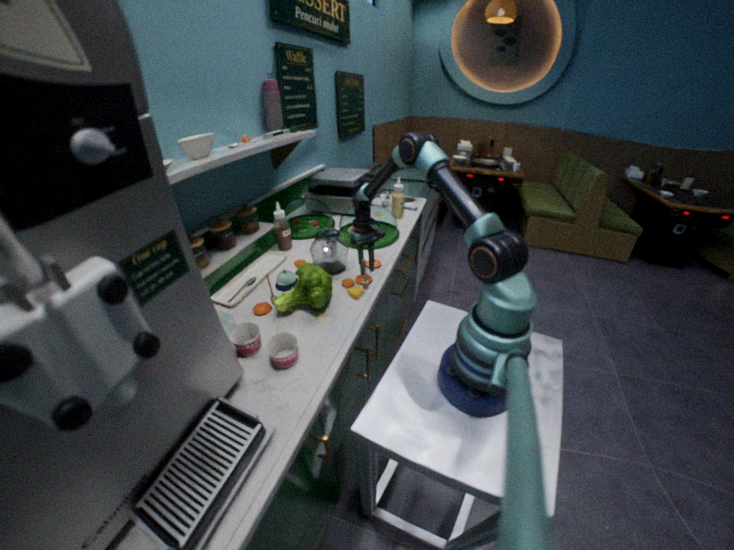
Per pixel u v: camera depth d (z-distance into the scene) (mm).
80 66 206
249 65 973
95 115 228
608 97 2644
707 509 875
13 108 177
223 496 358
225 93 909
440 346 660
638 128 2669
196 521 310
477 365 462
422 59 3303
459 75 3210
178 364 411
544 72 2849
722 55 2154
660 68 2316
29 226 195
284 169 1369
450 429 484
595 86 2643
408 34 2953
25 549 228
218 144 949
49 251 214
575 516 886
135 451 329
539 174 3542
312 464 631
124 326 264
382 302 1039
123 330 263
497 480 395
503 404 474
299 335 723
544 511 101
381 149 2714
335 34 1454
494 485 389
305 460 584
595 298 2089
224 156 750
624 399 1301
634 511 874
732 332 1624
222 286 915
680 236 2272
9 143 177
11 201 183
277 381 603
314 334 726
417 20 3030
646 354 1540
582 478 1005
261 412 537
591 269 2461
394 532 929
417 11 2962
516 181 2644
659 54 2268
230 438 454
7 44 172
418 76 3448
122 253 300
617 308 1961
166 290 376
